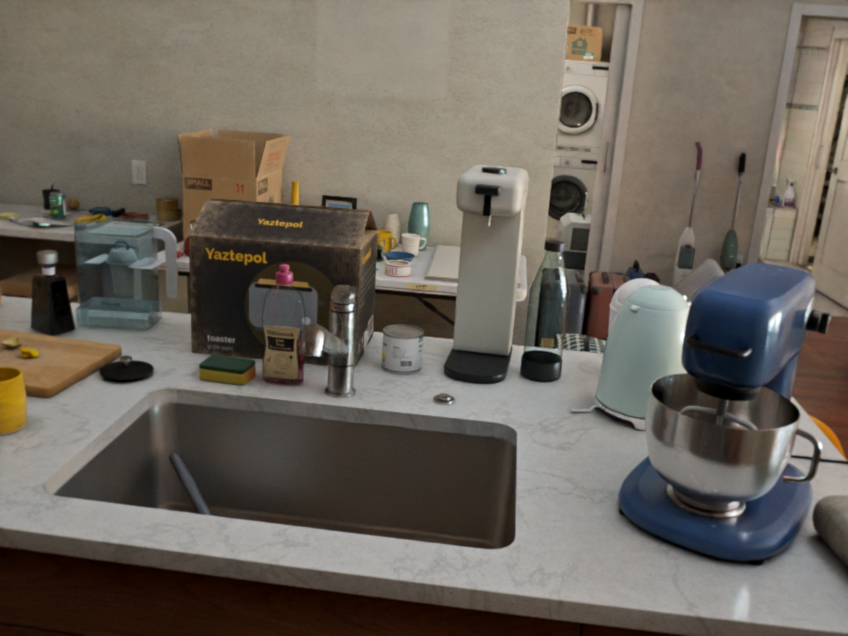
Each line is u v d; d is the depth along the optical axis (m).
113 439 1.349
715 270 3.097
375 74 3.543
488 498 1.488
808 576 1.032
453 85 3.516
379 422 1.471
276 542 1.037
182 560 1.008
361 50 3.521
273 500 1.543
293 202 3.657
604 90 7.506
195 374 1.574
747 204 5.622
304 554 1.015
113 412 1.383
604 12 7.931
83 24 3.634
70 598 1.085
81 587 1.077
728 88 5.419
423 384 1.598
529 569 1.014
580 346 3.426
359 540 1.054
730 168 5.567
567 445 1.369
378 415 1.468
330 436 1.495
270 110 3.644
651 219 5.733
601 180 5.739
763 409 1.158
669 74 5.440
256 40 3.562
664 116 5.522
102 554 1.020
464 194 1.530
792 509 1.131
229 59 3.601
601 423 1.466
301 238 1.605
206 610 1.062
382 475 1.502
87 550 1.021
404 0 3.439
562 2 3.365
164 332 1.804
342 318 1.464
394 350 1.629
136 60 3.652
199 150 3.254
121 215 3.731
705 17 5.310
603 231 5.808
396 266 3.106
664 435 1.067
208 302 1.650
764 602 0.974
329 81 3.576
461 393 1.565
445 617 1.020
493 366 1.670
